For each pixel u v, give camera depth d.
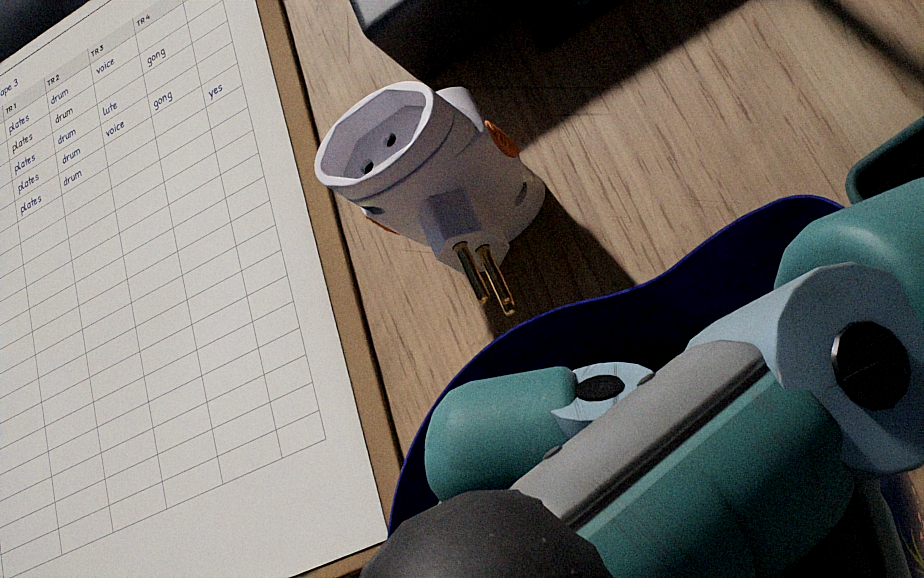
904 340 0.095
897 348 0.094
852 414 0.091
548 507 0.084
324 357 0.362
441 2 0.335
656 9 0.336
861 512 0.109
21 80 0.470
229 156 0.402
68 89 0.454
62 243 0.435
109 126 0.437
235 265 0.389
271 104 0.398
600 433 0.090
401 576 0.079
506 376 0.153
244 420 0.372
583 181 0.335
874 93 0.298
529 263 0.338
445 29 0.348
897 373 0.093
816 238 0.105
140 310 0.407
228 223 0.395
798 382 0.091
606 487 0.084
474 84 0.362
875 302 0.096
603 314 0.196
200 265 0.397
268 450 0.364
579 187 0.335
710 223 0.313
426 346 0.349
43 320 0.431
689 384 0.091
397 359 0.353
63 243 0.435
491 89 0.359
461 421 0.146
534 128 0.348
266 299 0.379
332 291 0.367
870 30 0.303
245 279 0.385
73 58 0.457
